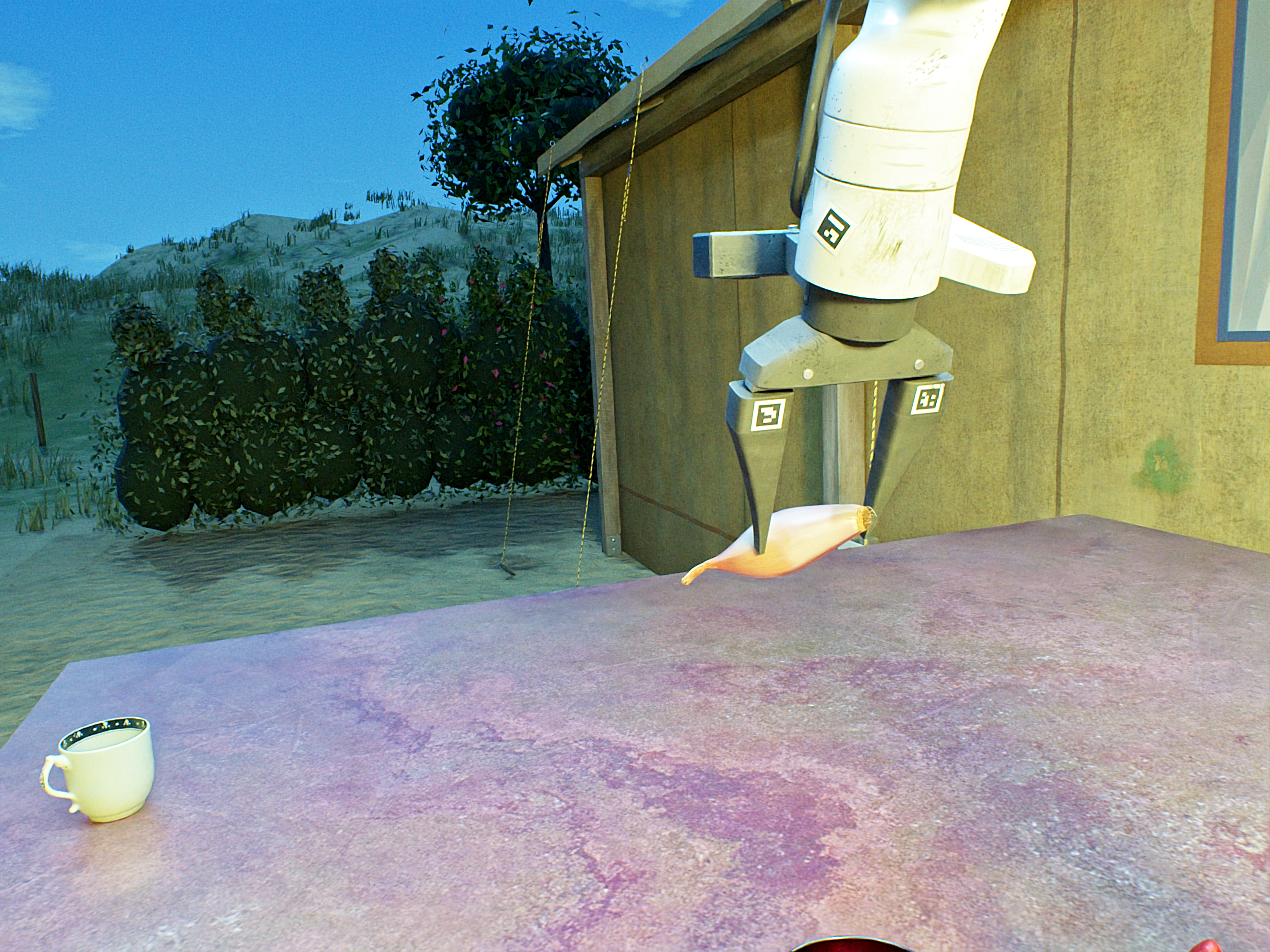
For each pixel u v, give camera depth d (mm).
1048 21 1853
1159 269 1679
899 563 1400
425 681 1019
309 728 910
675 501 4168
